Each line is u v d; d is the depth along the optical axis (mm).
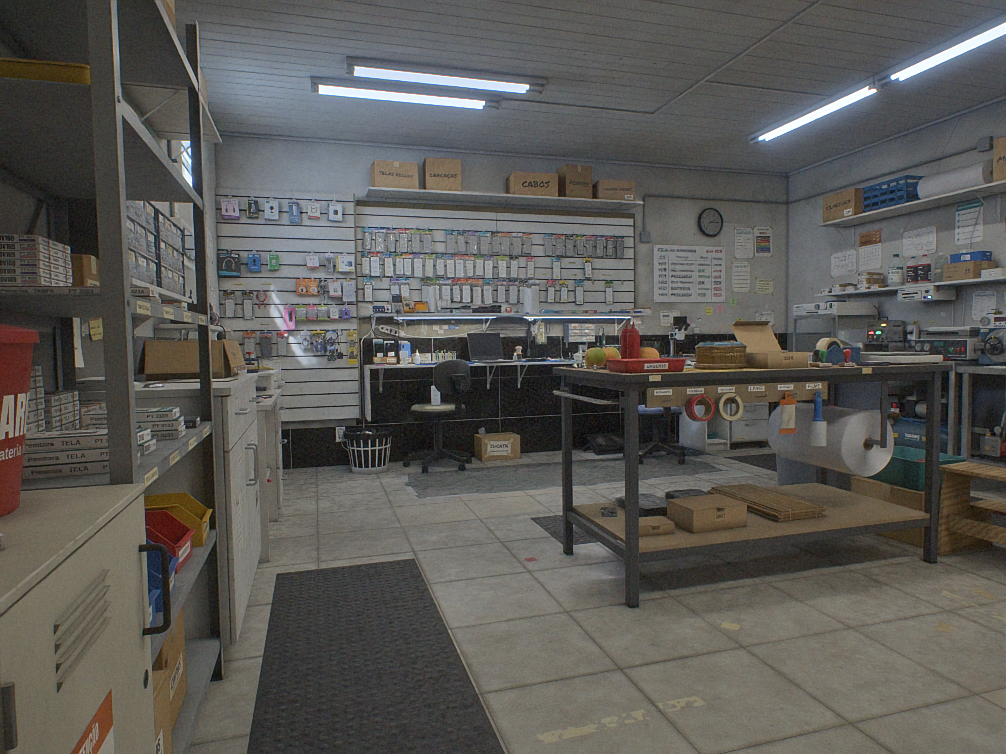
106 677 877
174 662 1537
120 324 1081
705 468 5092
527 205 5810
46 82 1036
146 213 2316
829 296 6008
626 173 6078
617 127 5082
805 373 2619
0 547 736
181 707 1606
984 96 4532
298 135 5164
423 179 5446
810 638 2201
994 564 2883
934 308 5090
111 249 1072
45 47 1644
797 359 2687
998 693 1848
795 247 6533
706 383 2527
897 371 2757
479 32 3487
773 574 2800
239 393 2311
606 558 3035
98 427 1537
